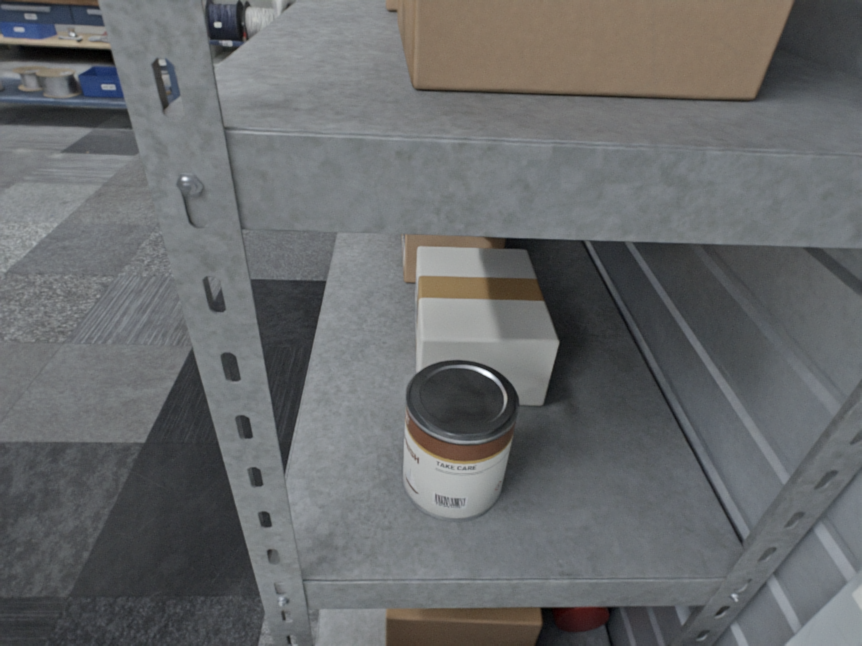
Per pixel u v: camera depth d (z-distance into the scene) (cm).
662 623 67.6
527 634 69.9
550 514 52.3
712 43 29.1
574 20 27.8
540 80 29.4
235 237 25.8
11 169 342.2
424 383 49.1
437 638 71.0
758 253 51.1
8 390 192.7
